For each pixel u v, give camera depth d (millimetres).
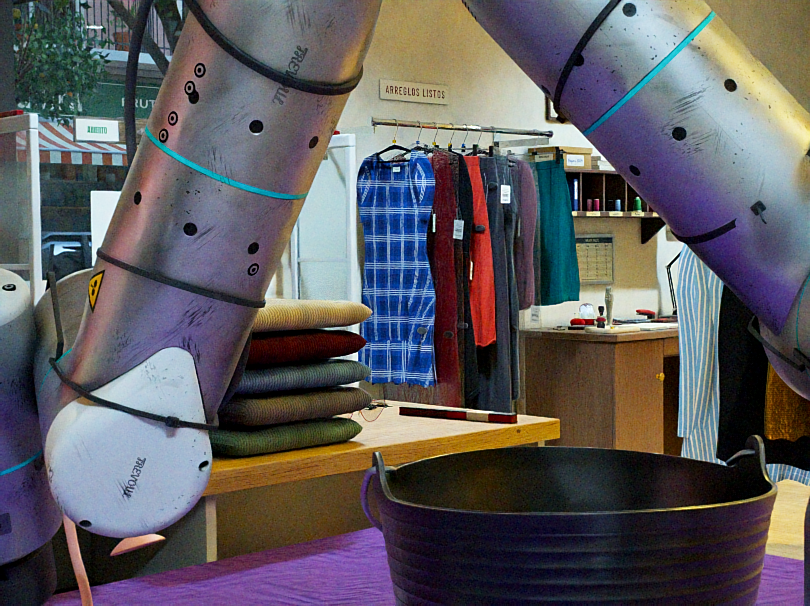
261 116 772
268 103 770
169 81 794
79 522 842
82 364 828
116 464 825
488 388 5526
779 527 5557
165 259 798
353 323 2204
